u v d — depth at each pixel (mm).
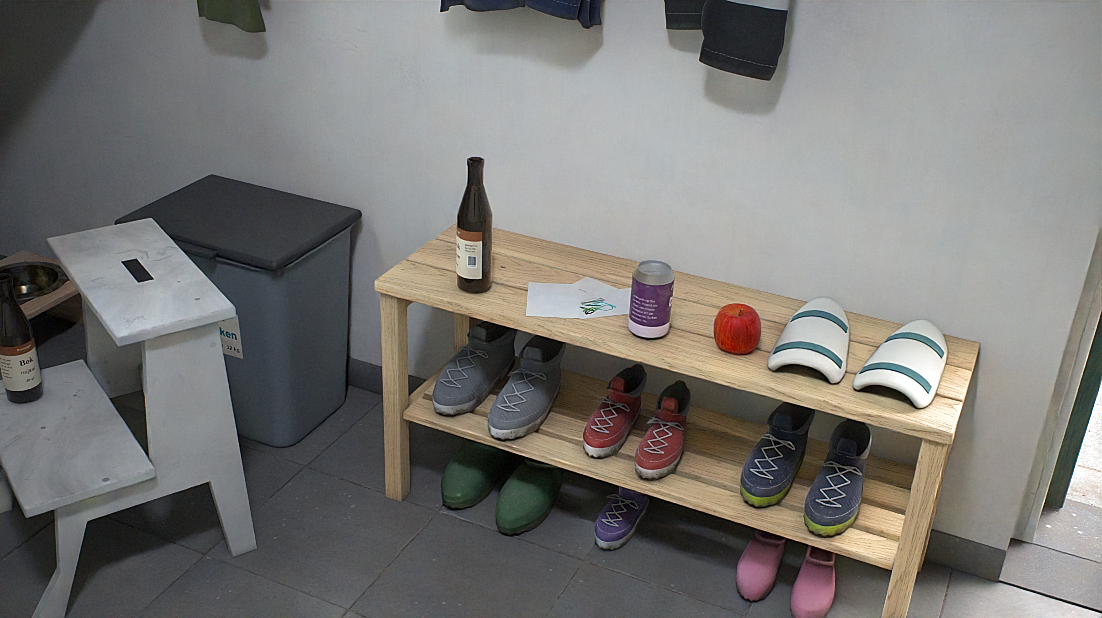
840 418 2106
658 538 2168
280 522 2161
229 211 2304
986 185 1826
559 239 2203
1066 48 1698
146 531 2124
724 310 1834
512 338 2253
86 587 1987
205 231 2218
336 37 2230
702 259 2092
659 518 2220
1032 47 1717
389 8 2153
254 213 2301
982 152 1808
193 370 1867
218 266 2193
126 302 1838
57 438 1936
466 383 2134
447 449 2388
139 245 2020
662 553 2131
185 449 1919
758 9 1779
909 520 1772
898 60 1805
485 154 2195
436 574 2054
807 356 1771
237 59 2353
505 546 2129
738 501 1949
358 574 2045
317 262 2258
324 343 2367
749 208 2012
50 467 1866
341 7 2197
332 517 2180
